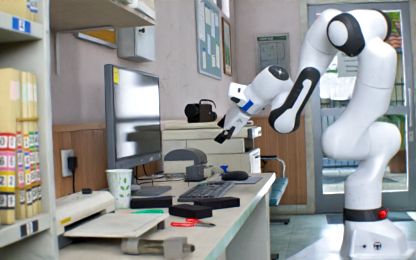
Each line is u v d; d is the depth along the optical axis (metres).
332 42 1.537
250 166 2.664
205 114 2.846
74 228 1.168
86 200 1.277
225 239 1.231
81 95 2.021
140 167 2.632
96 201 1.314
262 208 2.550
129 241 1.063
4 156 0.848
